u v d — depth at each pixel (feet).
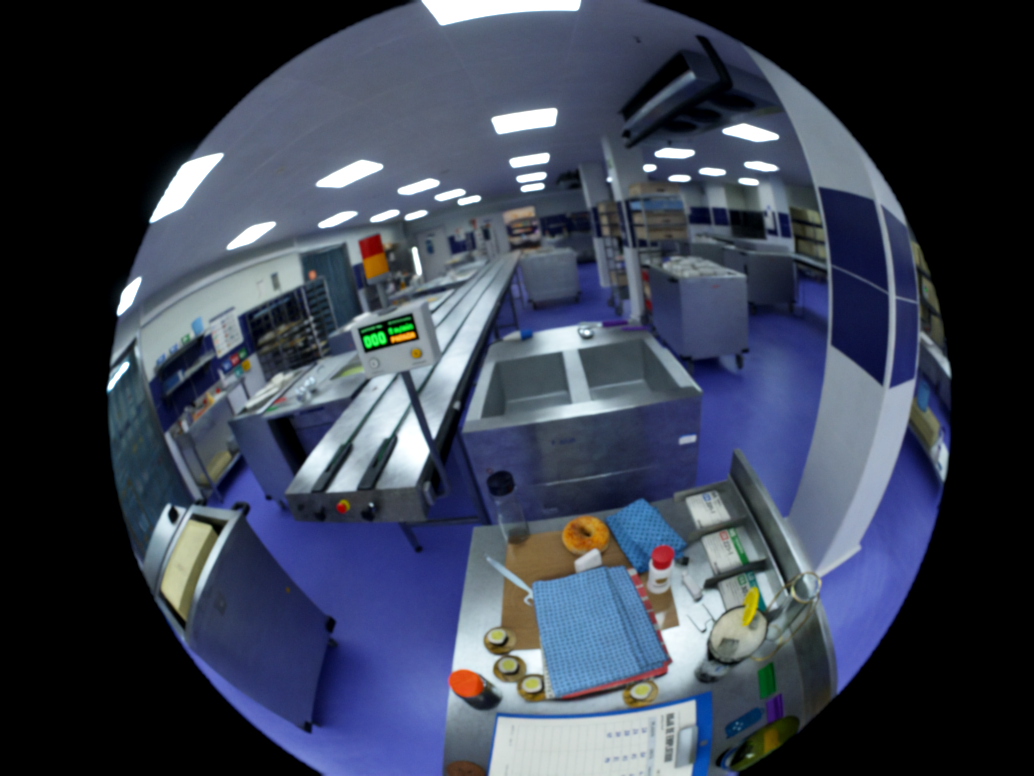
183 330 8.003
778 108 3.039
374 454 3.719
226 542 2.653
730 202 31.280
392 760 2.248
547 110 7.854
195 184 2.383
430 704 3.420
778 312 14.240
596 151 15.519
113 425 6.001
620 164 11.891
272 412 5.918
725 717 0.900
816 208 18.166
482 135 9.783
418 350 2.793
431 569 5.868
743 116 4.663
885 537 3.165
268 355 14.418
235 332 11.729
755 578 1.622
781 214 18.653
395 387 5.455
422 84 4.351
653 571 1.731
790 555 1.416
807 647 0.945
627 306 17.906
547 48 3.514
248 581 2.803
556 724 1.175
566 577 1.977
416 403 3.121
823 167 1.942
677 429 3.821
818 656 0.785
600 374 5.614
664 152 15.430
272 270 14.415
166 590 1.460
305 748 1.698
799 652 1.007
